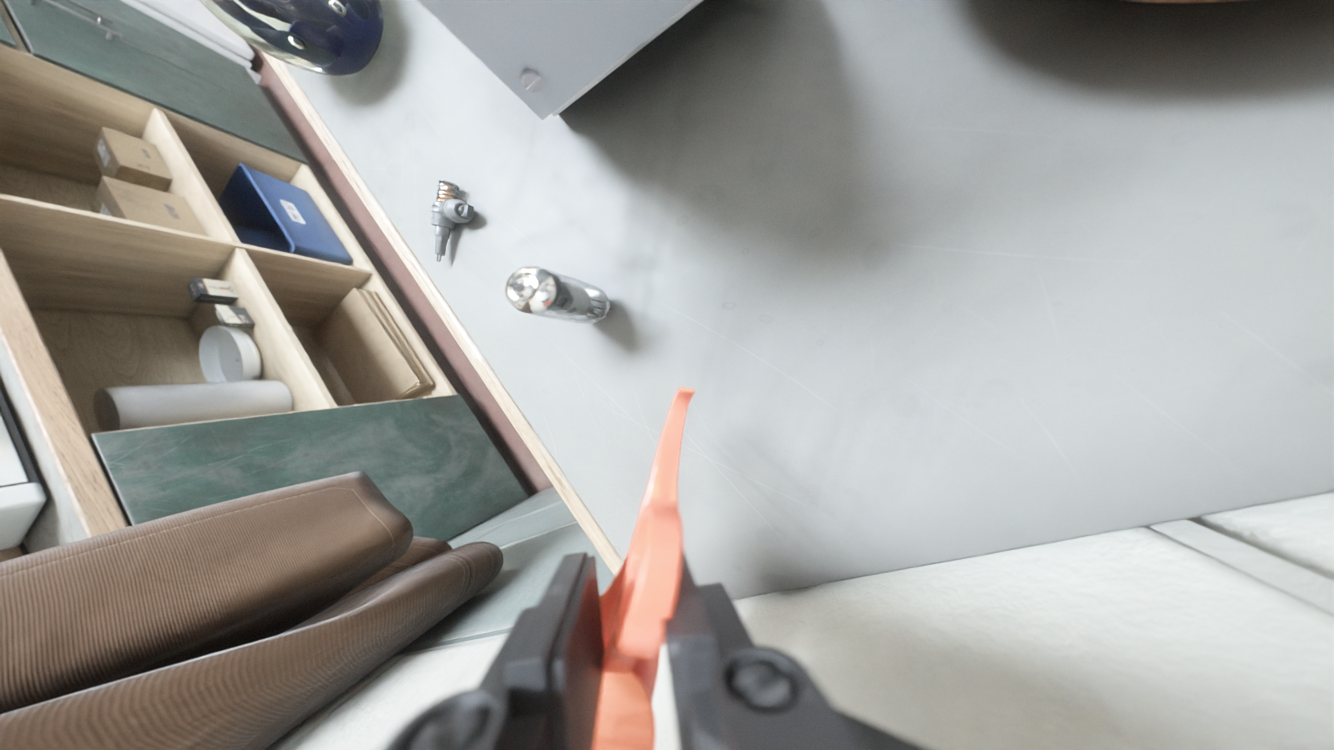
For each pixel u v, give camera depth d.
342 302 1.411
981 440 0.109
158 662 0.193
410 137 0.182
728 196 0.128
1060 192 0.096
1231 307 0.087
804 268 0.122
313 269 1.286
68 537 0.620
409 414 1.136
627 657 0.069
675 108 0.131
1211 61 0.084
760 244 0.126
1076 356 0.099
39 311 1.006
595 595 0.075
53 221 0.832
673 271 0.139
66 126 1.130
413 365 1.338
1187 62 0.086
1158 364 0.093
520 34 0.095
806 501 0.130
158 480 0.663
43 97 1.055
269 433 0.833
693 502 0.147
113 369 1.043
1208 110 0.085
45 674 0.155
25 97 1.041
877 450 0.120
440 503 1.031
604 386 0.157
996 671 0.083
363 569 0.262
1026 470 0.106
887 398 0.117
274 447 0.824
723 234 0.130
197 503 0.681
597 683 0.065
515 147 0.159
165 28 1.395
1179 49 0.086
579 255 0.154
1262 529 0.089
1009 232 0.101
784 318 0.126
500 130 0.161
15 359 0.627
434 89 0.173
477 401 1.449
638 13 0.099
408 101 0.180
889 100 0.108
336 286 1.414
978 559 0.117
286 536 0.238
